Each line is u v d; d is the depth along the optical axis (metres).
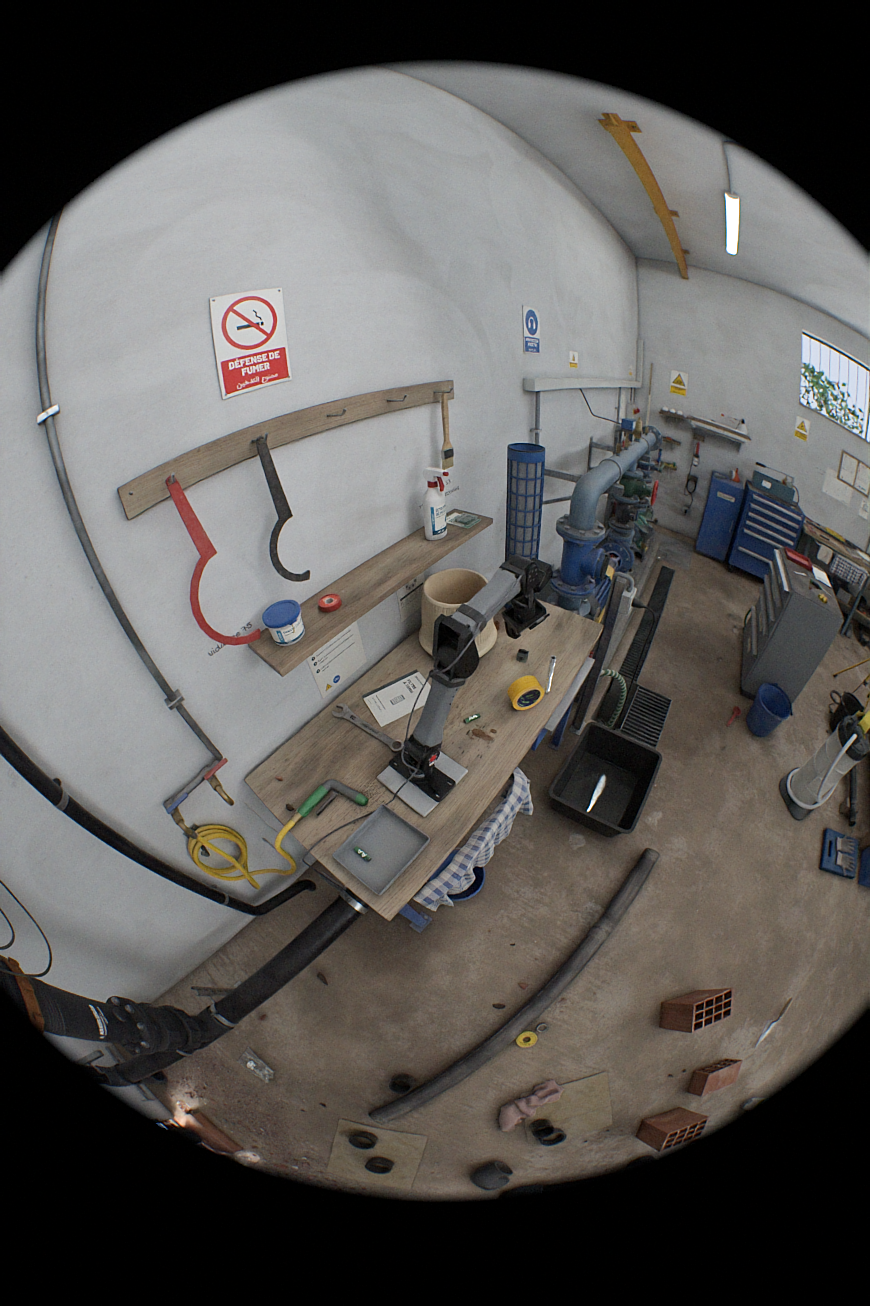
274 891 1.306
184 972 0.877
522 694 1.200
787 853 1.129
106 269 0.184
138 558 0.572
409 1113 0.474
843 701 1.497
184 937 0.876
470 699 1.199
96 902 0.535
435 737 0.882
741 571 3.192
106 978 0.475
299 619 0.861
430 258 0.750
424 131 0.319
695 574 3.148
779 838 1.218
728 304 1.799
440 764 1.012
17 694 0.366
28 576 0.357
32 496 0.316
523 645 1.371
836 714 1.564
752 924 0.918
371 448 0.973
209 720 0.850
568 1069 0.621
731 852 1.271
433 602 1.188
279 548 0.869
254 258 0.423
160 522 0.587
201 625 0.702
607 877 1.353
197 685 0.792
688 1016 0.568
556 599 1.829
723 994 0.567
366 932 1.238
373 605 0.986
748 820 1.373
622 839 1.486
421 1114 0.471
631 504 2.161
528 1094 0.536
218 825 0.944
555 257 1.183
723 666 2.239
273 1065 0.605
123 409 0.413
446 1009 0.947
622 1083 0.470
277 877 1.296
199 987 0.678
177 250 0.279
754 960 0.751
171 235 0.238
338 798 0.950
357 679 1.316
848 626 2.253
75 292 0.163
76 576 0.458
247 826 1.073
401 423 1.017
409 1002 0.976
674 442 3.132
